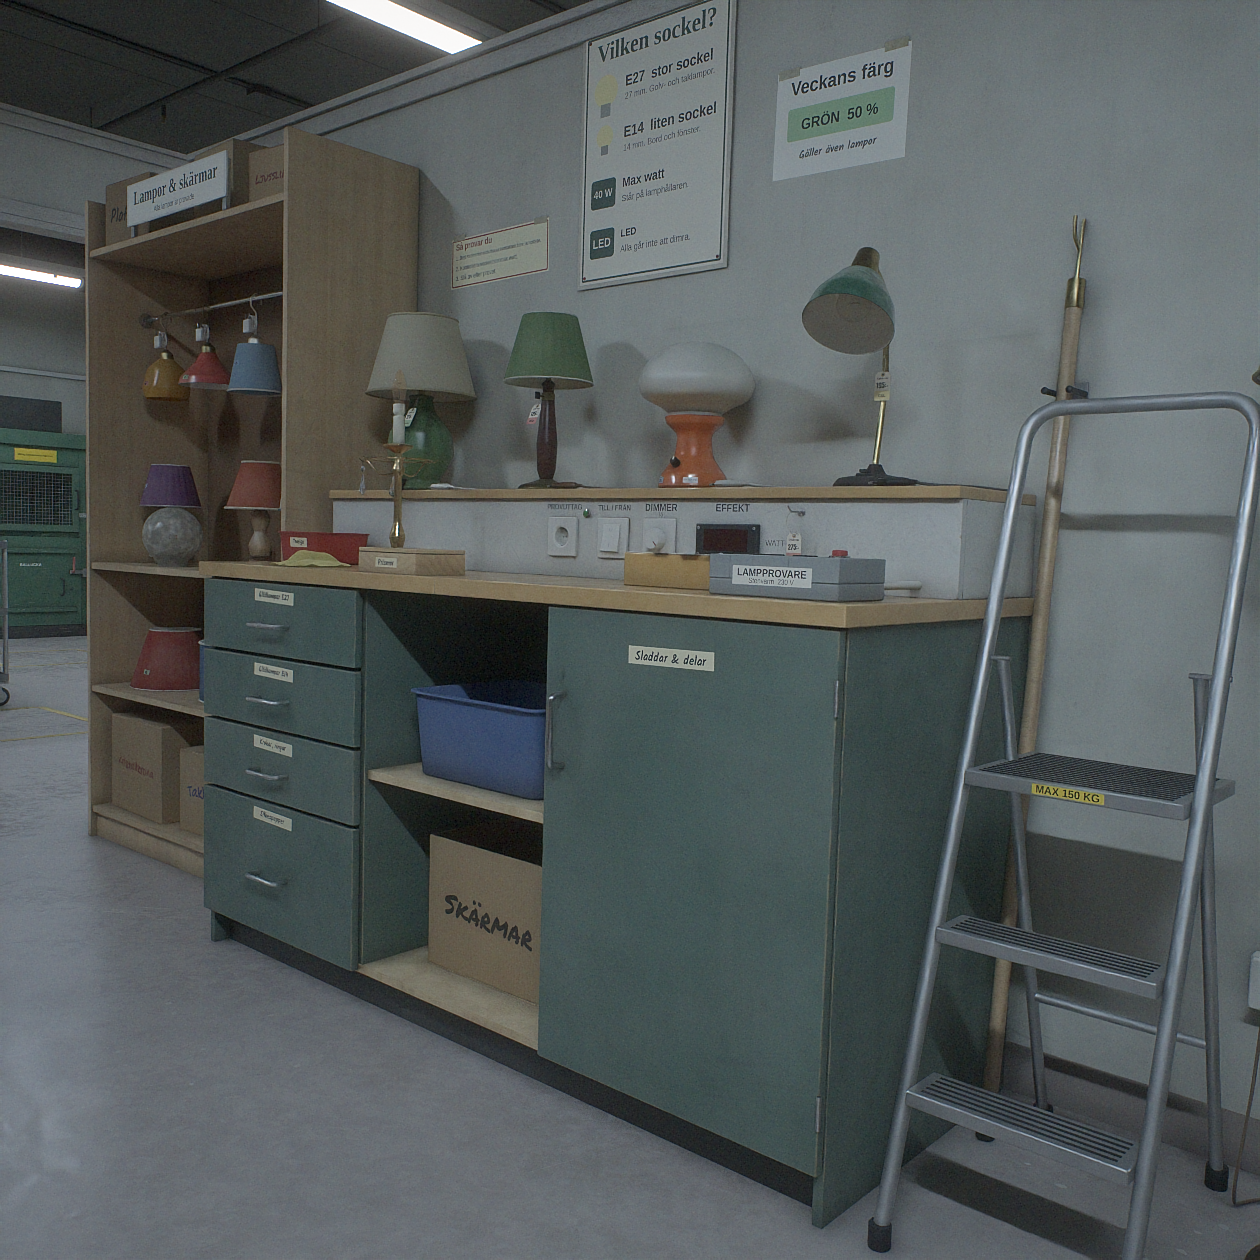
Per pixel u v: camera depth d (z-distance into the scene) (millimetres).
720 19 2479
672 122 2573
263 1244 1619
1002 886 2087
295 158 2868
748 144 2452
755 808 1719
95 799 3707
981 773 1707
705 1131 1879
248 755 2627
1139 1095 2000
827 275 2340
